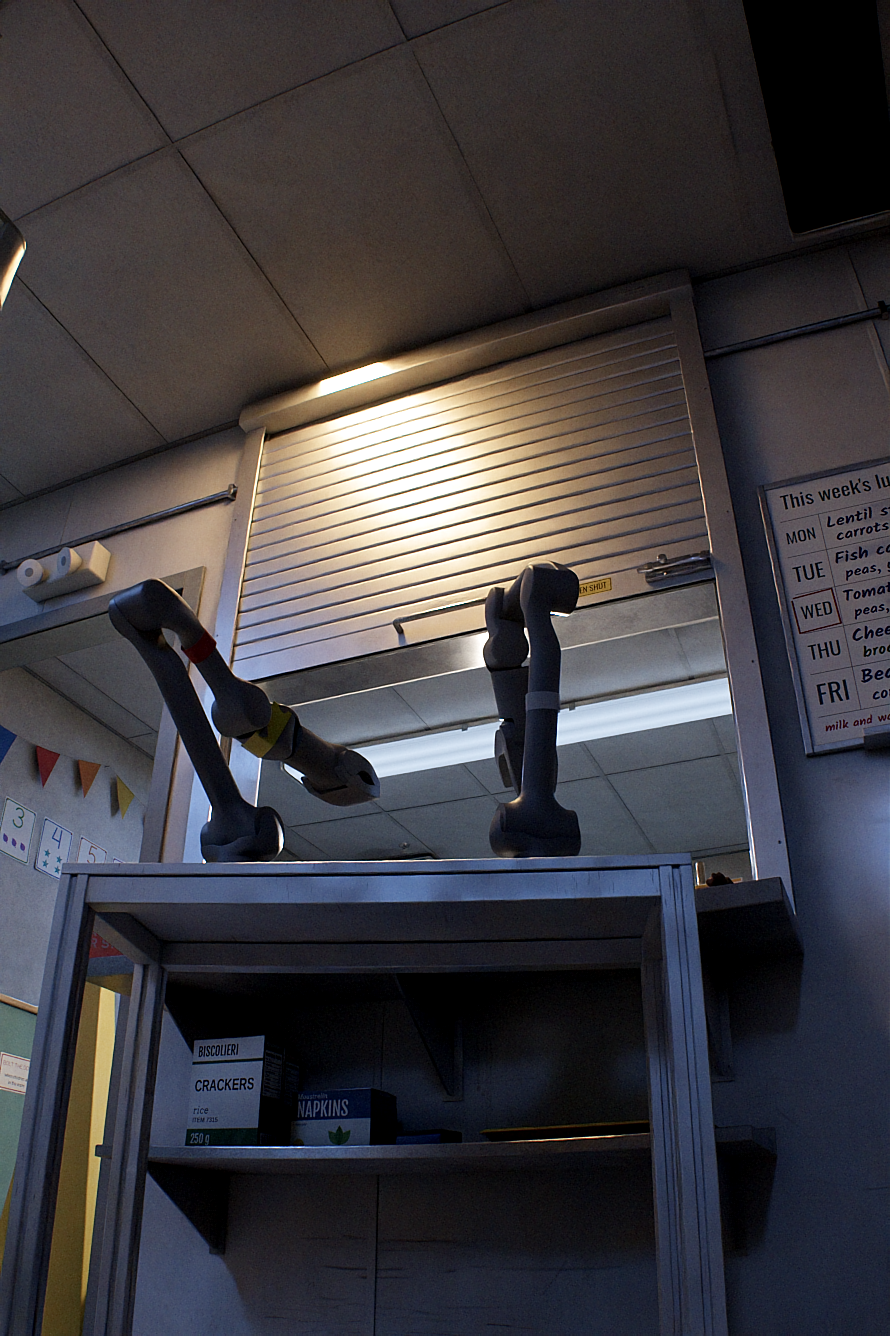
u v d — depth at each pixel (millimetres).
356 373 2864
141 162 2317
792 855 1843
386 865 1253
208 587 2798
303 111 2223
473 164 2347
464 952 1483
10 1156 2855
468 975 1841
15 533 3323
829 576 2068
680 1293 1225
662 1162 1311
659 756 5029
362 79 2157
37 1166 1093
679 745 4928
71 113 2200
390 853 6142
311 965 1489
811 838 1844
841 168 2241
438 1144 1536
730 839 5958
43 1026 1177
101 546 3005
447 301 2710
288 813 5648
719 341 2508
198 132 2255
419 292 2684
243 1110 1781
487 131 2270
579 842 1417
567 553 2333
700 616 2289
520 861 1243
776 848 1817
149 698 4562
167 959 1507
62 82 2132
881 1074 1605
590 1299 1605
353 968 1490
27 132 2235
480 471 2565
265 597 2645
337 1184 1869
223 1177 1956
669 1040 1148
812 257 2527
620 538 2295
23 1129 1115
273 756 1579
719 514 2208
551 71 2138
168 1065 2134
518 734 1688
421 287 2669
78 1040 2415
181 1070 2116
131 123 2231
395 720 4723
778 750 1950
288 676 2499
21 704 4287
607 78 2149
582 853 6135
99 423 3088
